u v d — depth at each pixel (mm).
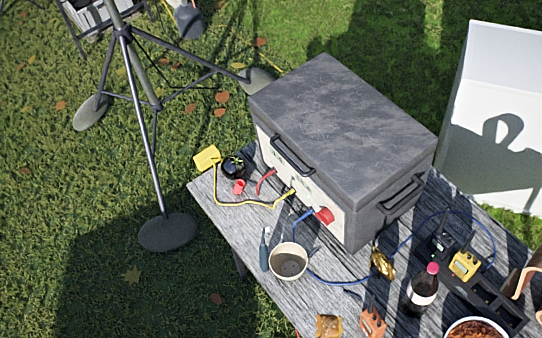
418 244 1195
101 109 2633
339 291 1146
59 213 2298
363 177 998
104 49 3079
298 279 1177
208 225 2169
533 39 1601
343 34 2843
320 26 2930
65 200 2350
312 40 2841
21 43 3269
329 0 3081
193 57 2207
